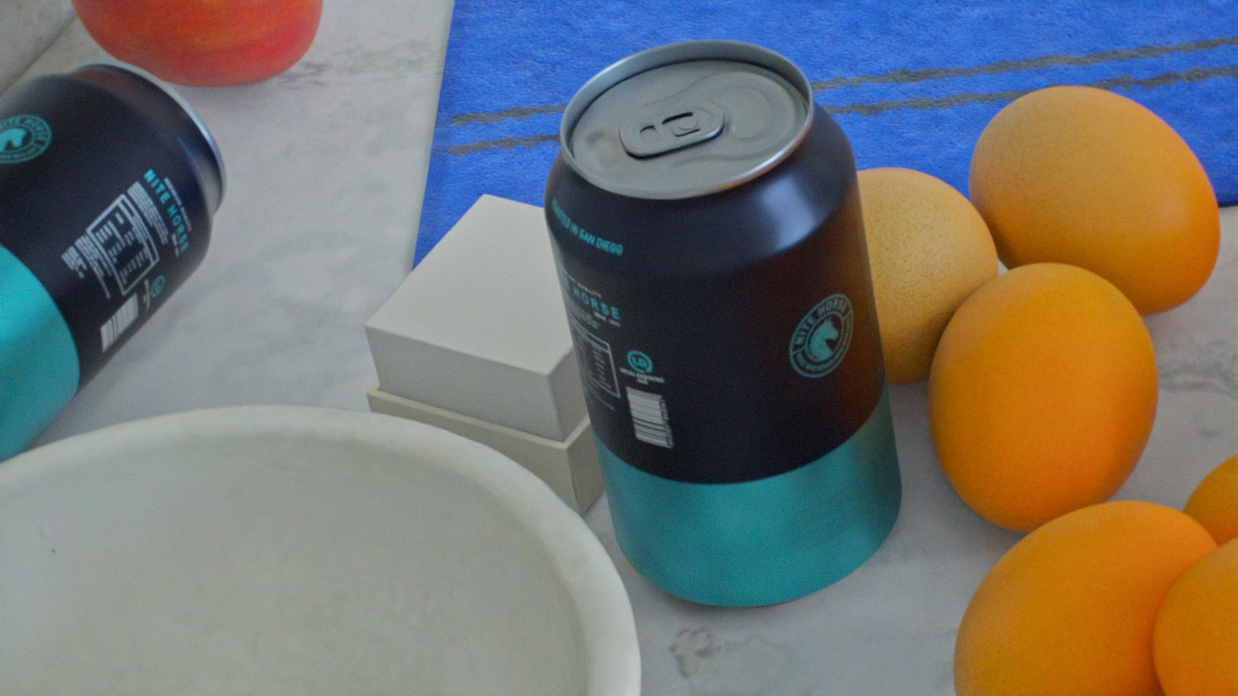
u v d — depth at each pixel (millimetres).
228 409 621
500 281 653
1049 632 545
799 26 769
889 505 616
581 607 562
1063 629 544
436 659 603
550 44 781
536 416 637
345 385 694
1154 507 555
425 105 773
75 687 618
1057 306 606
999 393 600
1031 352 601
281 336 712
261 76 773
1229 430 638
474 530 595
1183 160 650
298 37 767
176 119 706
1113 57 739
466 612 598
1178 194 644
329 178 756
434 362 644
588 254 566
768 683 605
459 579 599
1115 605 542
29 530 617
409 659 606
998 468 600
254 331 715
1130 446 606
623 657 549
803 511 597
